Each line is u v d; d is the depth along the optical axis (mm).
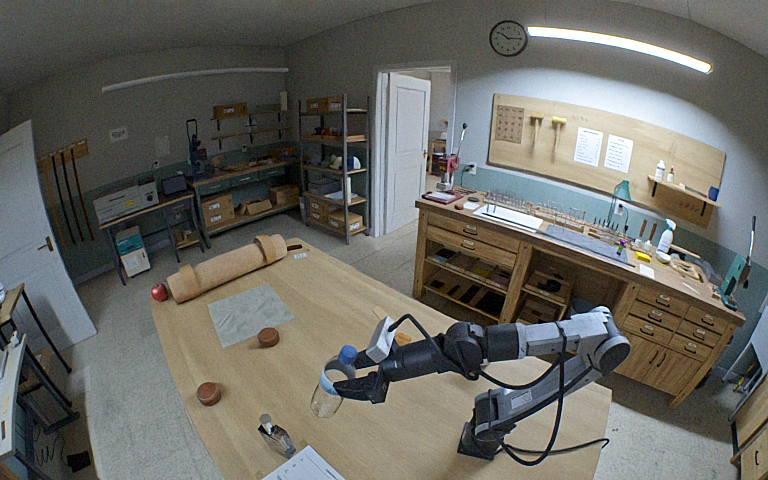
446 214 2013
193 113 2961
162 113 2614
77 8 539
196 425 515
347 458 512
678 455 812
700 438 817
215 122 3267
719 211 1090
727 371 1099
